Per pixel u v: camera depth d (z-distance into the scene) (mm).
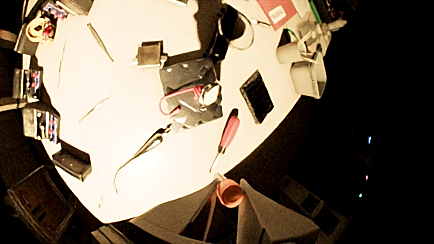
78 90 245
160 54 267
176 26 266
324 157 981
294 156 1431
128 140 272
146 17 255
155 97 273
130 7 247
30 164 634
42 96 221
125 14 247
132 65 261
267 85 310
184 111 237
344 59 1439
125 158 274
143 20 255
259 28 294
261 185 1354
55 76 228
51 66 222
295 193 993
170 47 269
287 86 324
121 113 266
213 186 70
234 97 297
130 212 288
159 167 287
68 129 246
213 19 276
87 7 211
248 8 285
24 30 115
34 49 186
